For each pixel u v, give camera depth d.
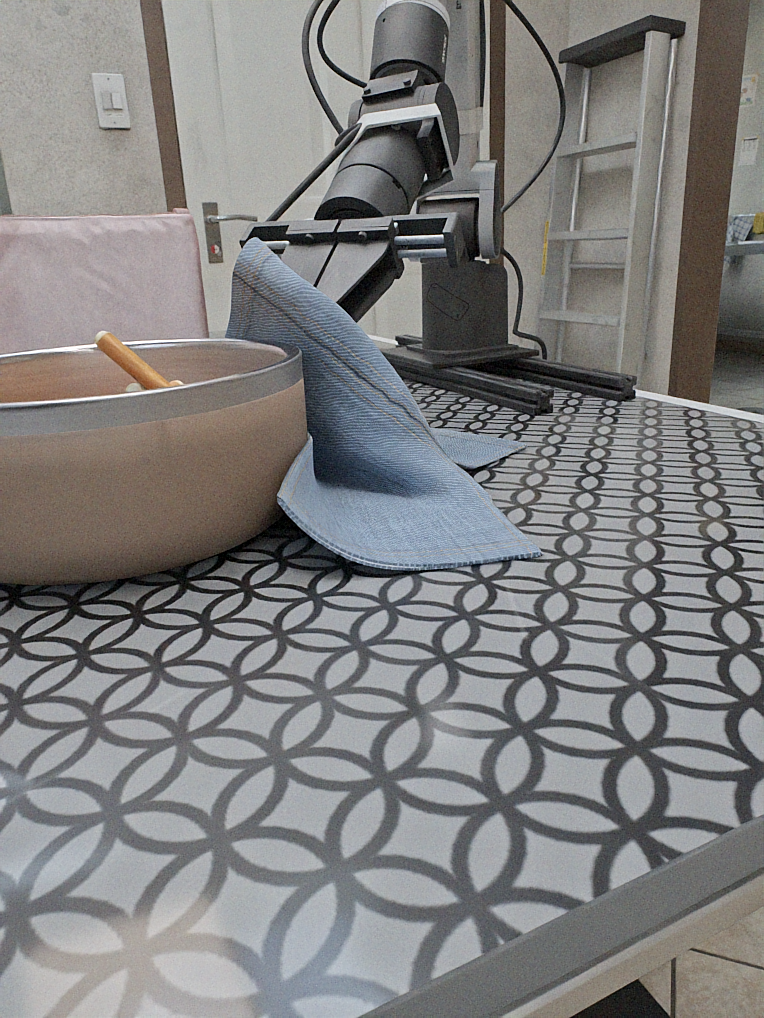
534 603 0.294
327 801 0.194
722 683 0.236
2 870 0.177
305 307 0.401
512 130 2.273
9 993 0.147
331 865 0.174
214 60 1.886
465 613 0.289
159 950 0.155
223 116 1.939
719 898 0.208
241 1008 0.142
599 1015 0.710
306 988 0.145
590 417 0.587
